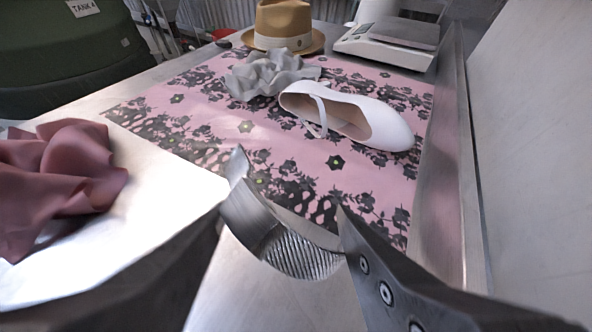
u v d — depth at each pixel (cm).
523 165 27.5
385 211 27.1
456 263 16.5
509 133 32.9
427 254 21.3
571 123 23.5
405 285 6.2
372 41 55.4
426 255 21.4
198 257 8.4
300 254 8.9
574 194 20.1
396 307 6.5
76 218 24.6
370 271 7.9
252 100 42.9
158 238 23.5
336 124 37.6
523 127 30.5
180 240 7.6
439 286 6.3
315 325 19.0
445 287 6.2
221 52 58.4
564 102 25.5
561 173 22.1
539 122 28.0
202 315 19.1
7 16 124.7
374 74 53.4
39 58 142.9
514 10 49.9
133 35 194.2
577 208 19.3
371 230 9.0
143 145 33.0
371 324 8.0
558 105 26.2
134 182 28.3
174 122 36.7
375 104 30.2
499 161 32.4
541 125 27.4
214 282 20.9
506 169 30.2
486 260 28.3
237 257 22.5
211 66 52.1
